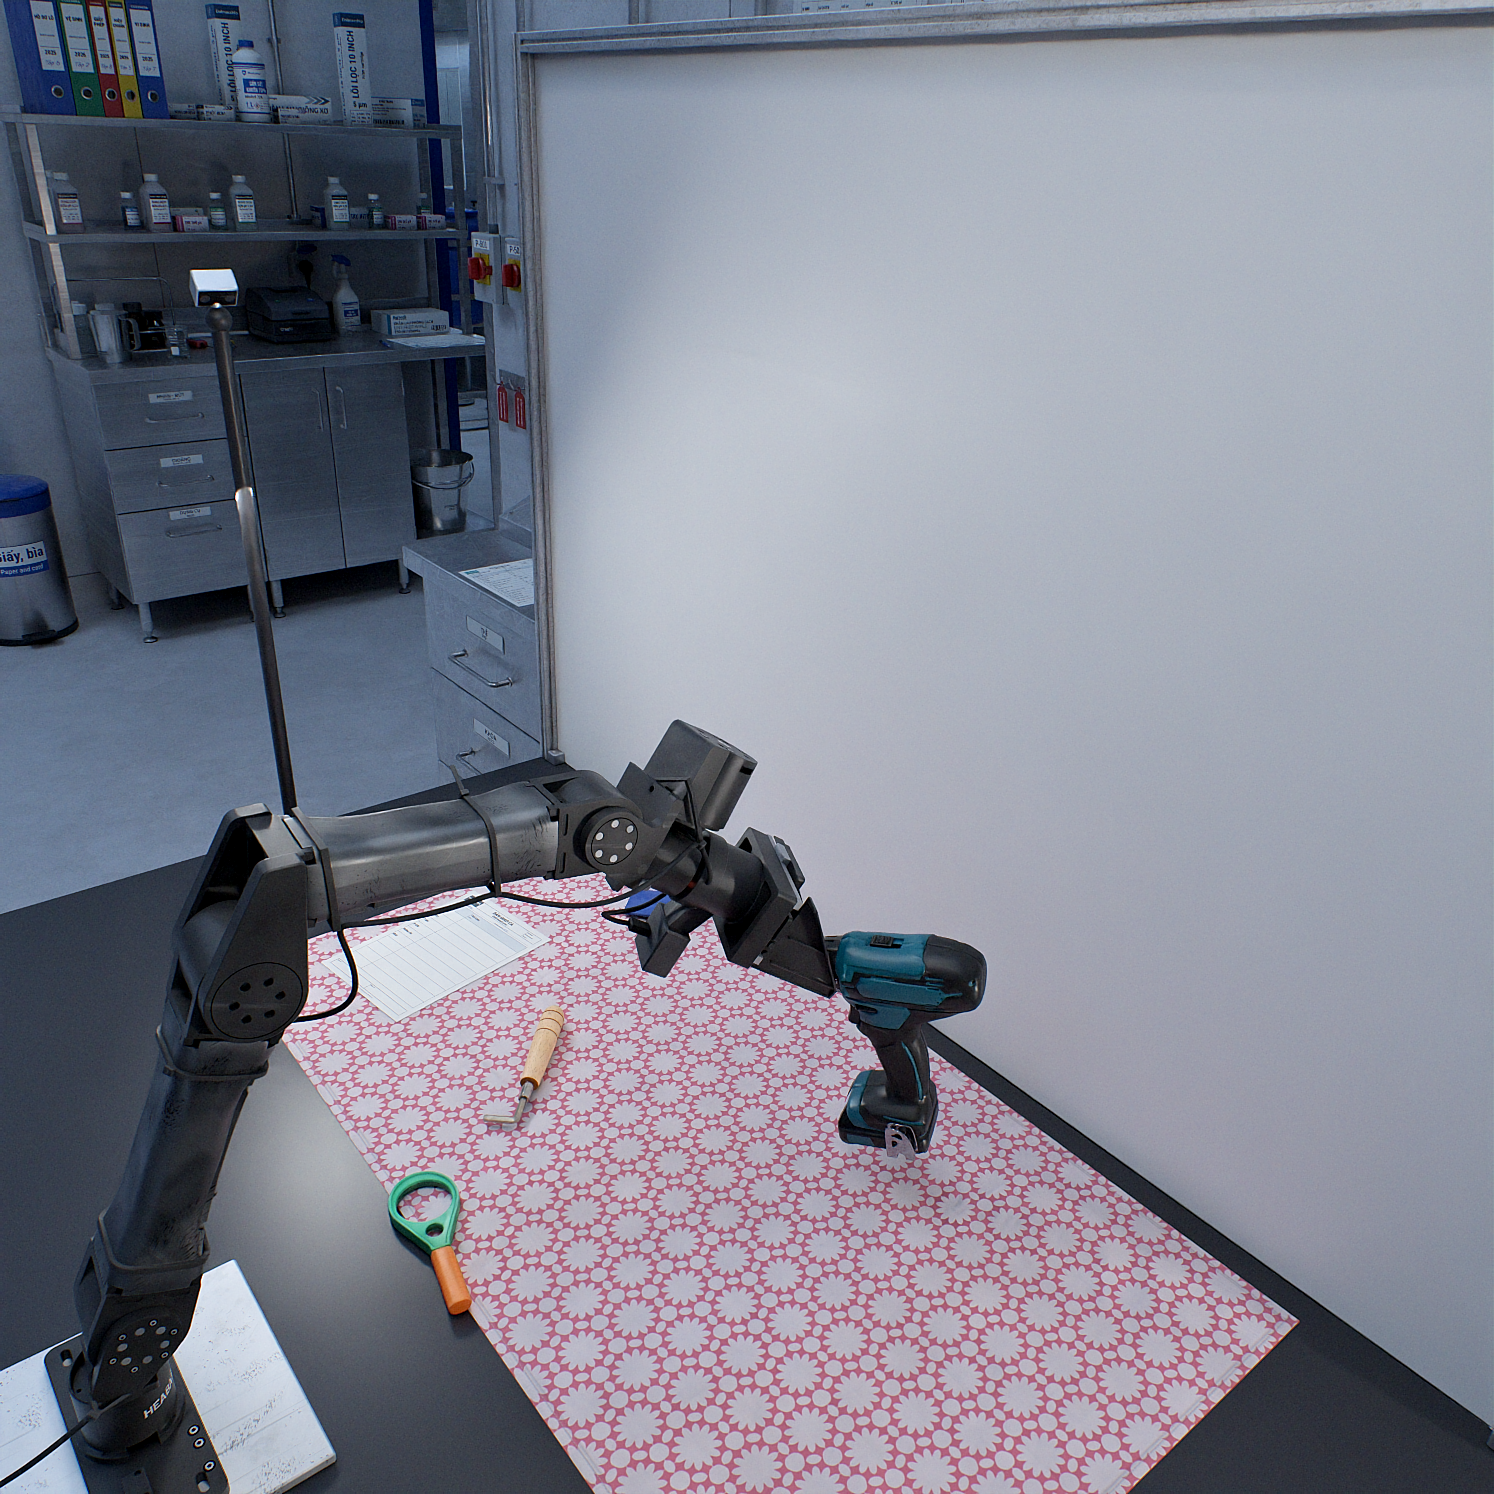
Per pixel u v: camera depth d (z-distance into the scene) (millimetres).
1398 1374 962
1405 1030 897
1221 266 859
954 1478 872
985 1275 1030
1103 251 927
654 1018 1313
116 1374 801
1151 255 898
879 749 1273
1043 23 896
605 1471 867
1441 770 829
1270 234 827
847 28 1040
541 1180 1104
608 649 1654
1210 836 985
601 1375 933
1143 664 993
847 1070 1251
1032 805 1127
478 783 1771
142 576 3999
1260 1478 881
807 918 962
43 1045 1240
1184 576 944
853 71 1072
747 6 2227
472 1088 1207
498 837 821
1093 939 1110
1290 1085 986
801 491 1266
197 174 4174
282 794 1562
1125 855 1057
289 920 737
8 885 2811
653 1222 1067
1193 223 867
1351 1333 994
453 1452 875
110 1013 1288
